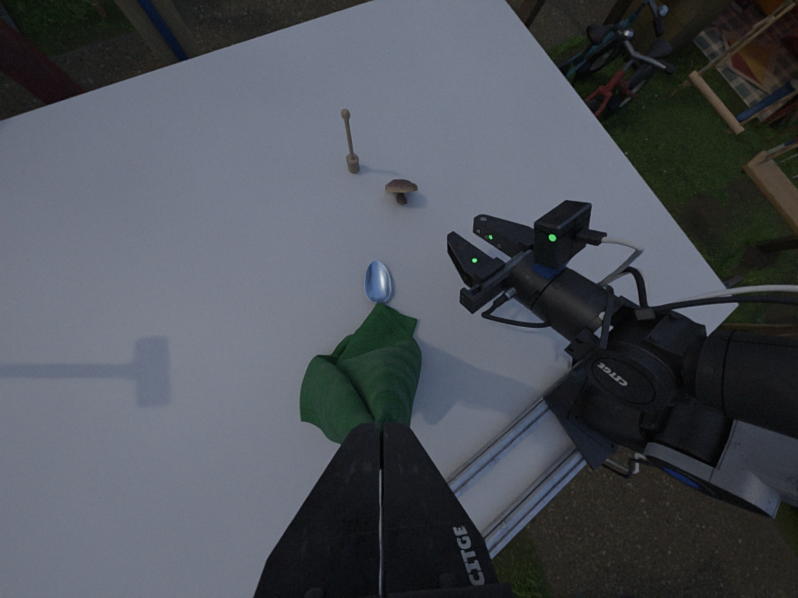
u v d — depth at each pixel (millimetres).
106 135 375
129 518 301
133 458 312
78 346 324
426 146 452
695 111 1825
